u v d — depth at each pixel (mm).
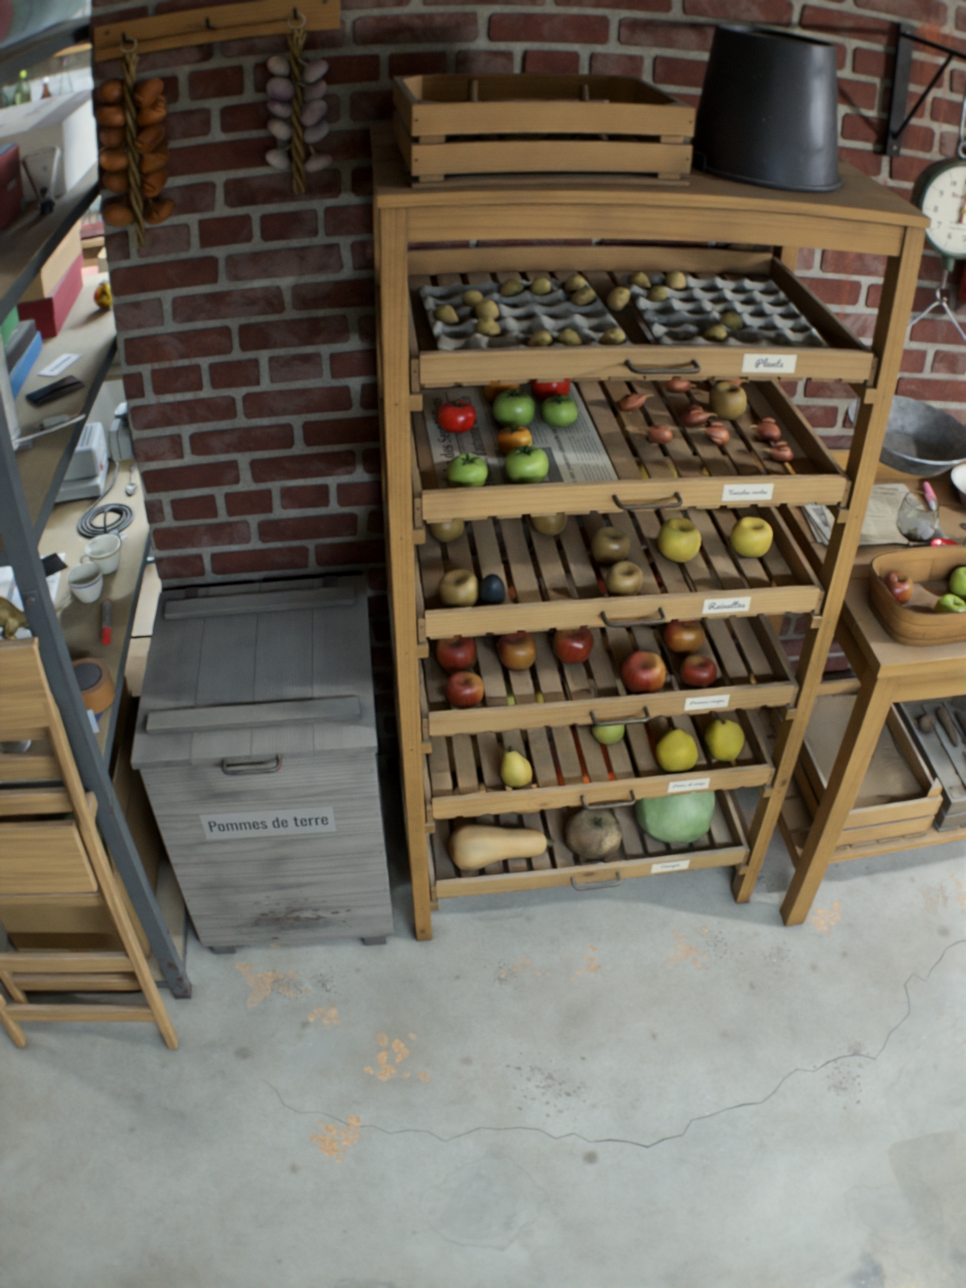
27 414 1633
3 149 1402
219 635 2028
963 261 1916
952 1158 1857
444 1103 1992
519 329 1543
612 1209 1814
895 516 2096
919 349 2055
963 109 1439
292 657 1987
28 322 1751
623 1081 2043
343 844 2016
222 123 1546
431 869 2214
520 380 1440
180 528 2085
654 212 1289
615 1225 1787
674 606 1759
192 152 1570
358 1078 2025
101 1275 1598
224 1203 1772
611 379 1459
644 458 1730
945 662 1778
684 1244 1750
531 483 1628
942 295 1967
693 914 2376
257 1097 1970
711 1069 2063
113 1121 1882
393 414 1436
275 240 1717
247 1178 1823
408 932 2317
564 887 2429
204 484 2029
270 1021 2115
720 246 1848
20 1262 1578
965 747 2525
